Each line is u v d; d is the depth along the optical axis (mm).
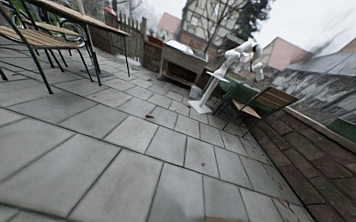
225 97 1404
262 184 908
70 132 671
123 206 485
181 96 1943
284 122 1300
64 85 1012
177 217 523
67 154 569
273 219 693
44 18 1714
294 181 1002
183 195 614
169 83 2335
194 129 1214
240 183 832
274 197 844
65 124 701
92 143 665
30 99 757
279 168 1163
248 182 870
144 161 693
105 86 1266
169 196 584
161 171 683
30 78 927
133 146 753
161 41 2180
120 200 498
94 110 894
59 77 1084
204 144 1060
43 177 467
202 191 672
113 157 643
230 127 1622
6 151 492
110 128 805
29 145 541
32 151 526
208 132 1273
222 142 1208
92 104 943
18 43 1341
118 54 2806
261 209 719
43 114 702
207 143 1091
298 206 857
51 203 417
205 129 1304
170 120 1185
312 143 988
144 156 721
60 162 531
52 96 852
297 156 1051
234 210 649
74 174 513
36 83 902
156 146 826
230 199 697
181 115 1368
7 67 930
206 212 586
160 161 735
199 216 560
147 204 522
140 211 492
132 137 812
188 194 628
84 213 427
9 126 576
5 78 808
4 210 368
